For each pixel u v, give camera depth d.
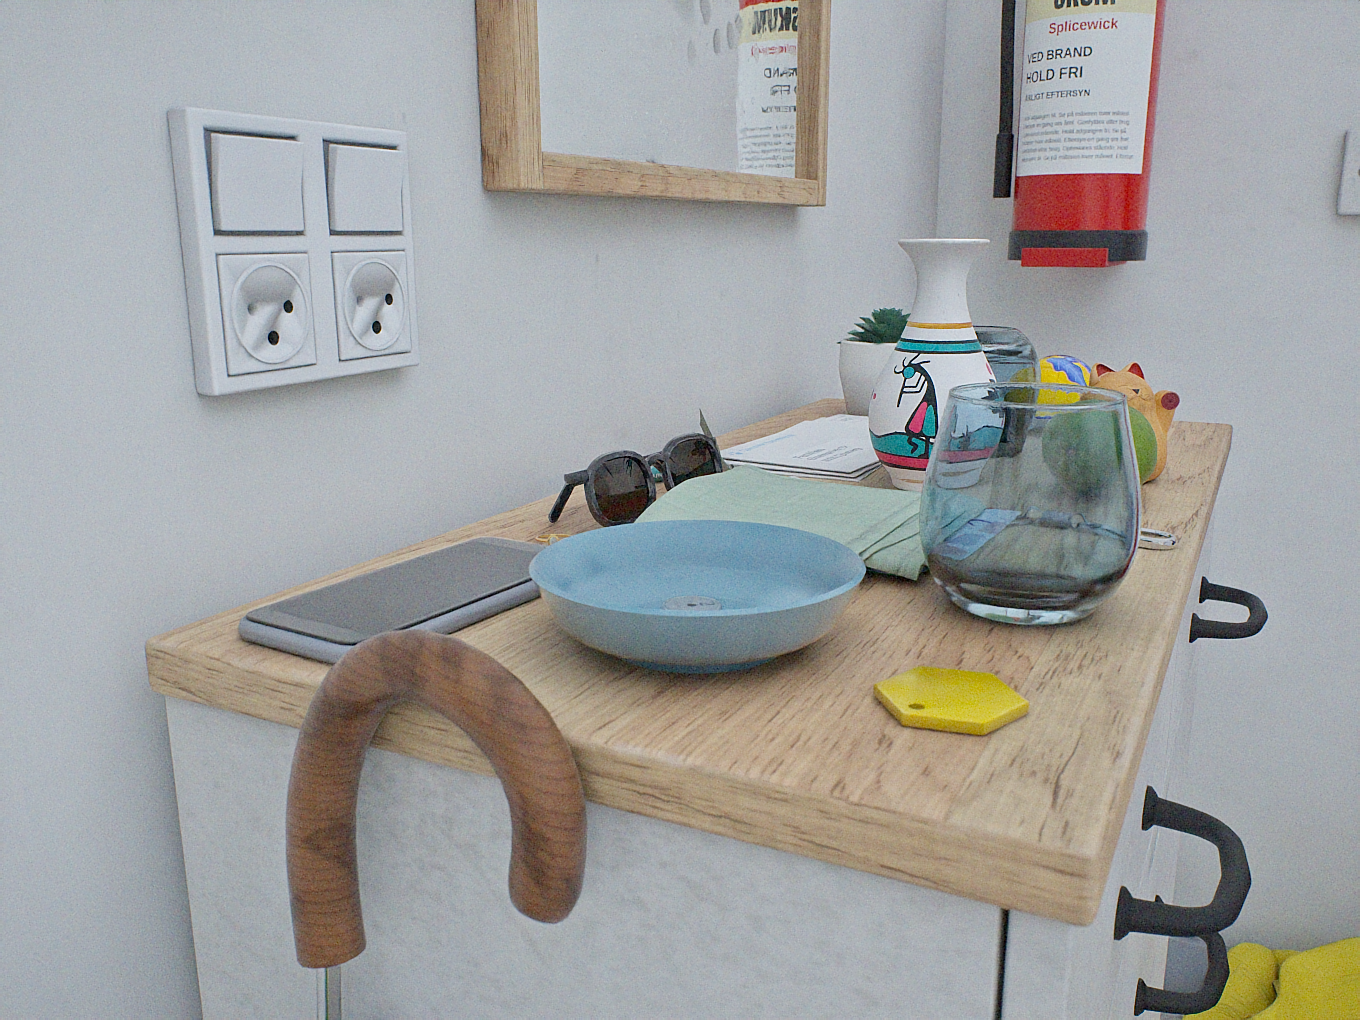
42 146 0.419
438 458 0.638
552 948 0.404
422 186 0.603
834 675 0.419
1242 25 1.281
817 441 0.857
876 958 0.345
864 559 0.518
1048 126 1.242
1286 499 1.364
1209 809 1.482
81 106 0.431
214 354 0.481
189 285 0.477
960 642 0.452
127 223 0.453
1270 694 1.418
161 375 0.474
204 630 0.468
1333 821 1.417
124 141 0.448
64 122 0.425
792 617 0.397
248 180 0.484
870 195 1.238
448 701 0.359
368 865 0.438
